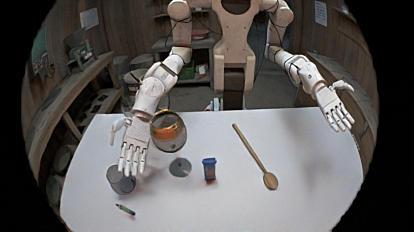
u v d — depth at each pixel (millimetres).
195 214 361
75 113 1454
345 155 389
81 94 1589
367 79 589
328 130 531
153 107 430
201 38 1801
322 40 1405
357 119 549
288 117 637
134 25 1990
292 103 1851
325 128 545
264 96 2009
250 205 365
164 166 500
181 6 499
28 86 498
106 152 544
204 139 587
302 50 2060
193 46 1791
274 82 2291
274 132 579
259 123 628
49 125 610
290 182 396
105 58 1392
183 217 353
